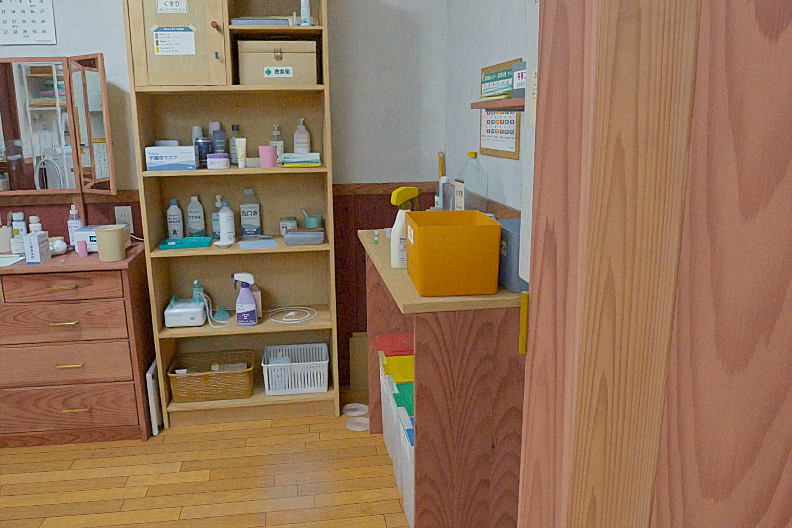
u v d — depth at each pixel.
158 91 2.320
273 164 2.471
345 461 2.349
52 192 2.563
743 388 0.295
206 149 2.528
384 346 2.320
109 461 2.347
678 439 0.349
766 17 0.268
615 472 0.424
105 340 2.379
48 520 1.985
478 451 1.530
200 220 2.664
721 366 0.310
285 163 2.593
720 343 0.310
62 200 2.625
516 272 1.468
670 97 0.343
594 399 0.452
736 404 0.300
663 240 0.357
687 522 0.343
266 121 2.681
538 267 0.548
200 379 2.602
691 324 0.334
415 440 1.496
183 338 2.837
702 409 0.327
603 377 0.437
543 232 0.533
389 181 2.852
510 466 1.555
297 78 2.417
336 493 2.144
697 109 0.320
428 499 1.539
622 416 0.412
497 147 2.104
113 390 2.426
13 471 2.270
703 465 0.327
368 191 2.829
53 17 2.467
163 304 2.626
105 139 2.429
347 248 2.884
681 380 0.345
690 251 0.332
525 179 1.188
